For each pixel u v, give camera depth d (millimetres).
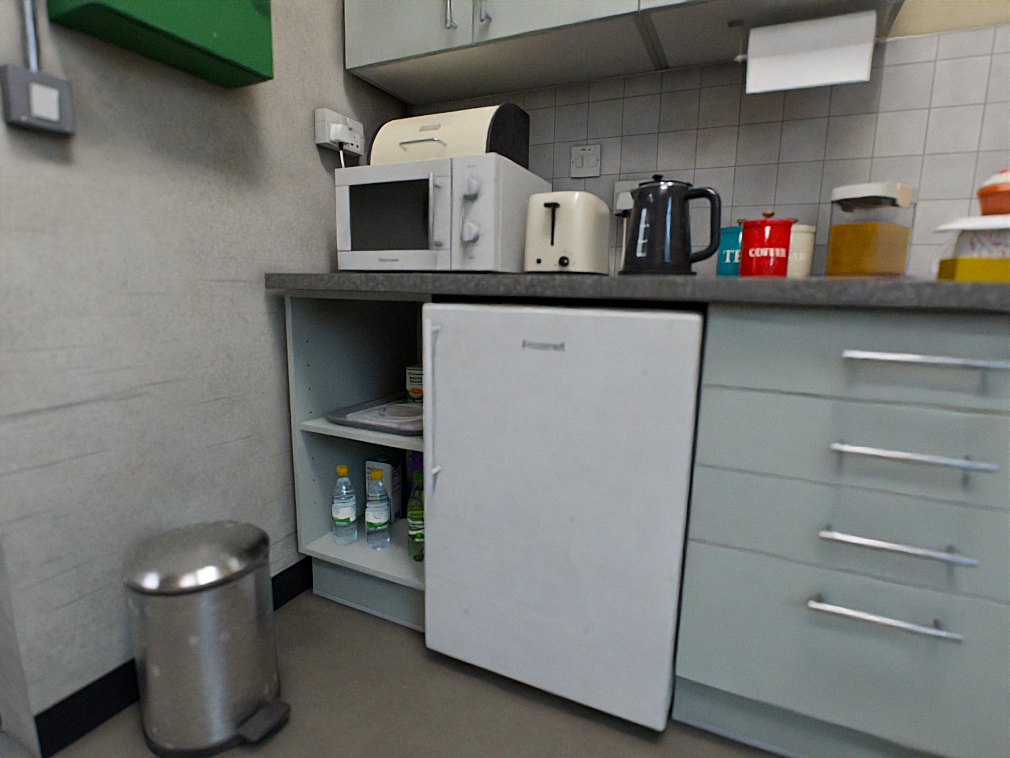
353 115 1478
